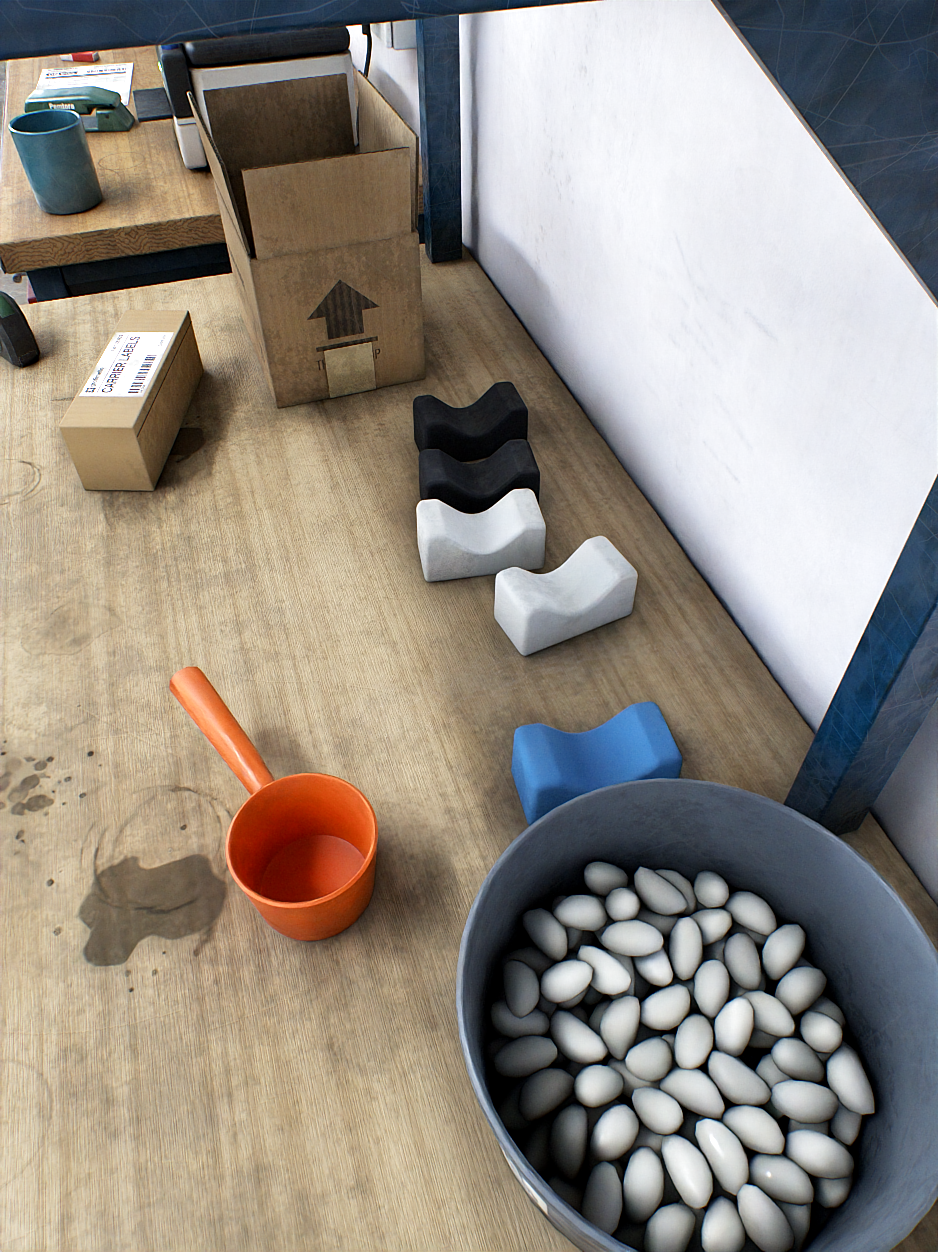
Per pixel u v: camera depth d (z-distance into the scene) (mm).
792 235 539
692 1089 445
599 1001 507
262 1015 506
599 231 785
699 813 496
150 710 652
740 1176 419
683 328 686
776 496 619
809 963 502
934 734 521
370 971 522
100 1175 454
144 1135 466
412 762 620
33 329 1019
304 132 920
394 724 642
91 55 1534
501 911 472
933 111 247
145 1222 440
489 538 729
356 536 777
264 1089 480
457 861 569
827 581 585
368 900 544
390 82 1333
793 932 494
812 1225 434
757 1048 481
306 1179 452
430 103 985
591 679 667
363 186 778
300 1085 481
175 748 629
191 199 1157
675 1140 431
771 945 493
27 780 612
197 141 1184
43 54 172
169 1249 433
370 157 761
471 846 576
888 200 263
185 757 624
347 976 521
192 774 615
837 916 478
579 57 745
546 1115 454
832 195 498
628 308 766
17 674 676
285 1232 437
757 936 513
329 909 500
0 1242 435
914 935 428
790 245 543
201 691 578
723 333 635
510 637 689
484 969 465
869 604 550
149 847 578
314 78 894
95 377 821
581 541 770
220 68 1135
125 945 534
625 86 685
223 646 693
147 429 801
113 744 632
